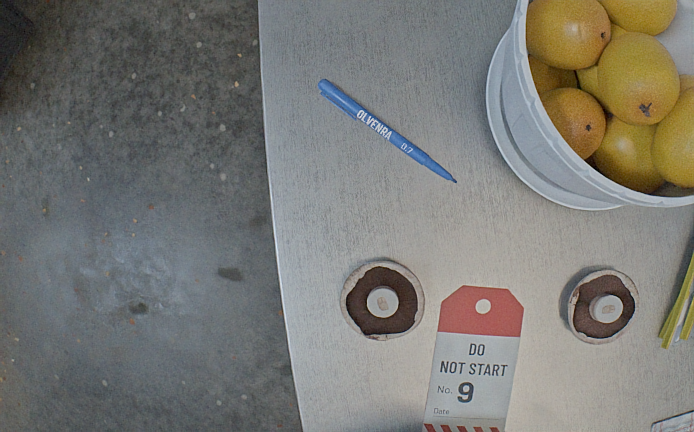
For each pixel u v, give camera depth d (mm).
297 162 453
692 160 305
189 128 1344
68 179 1273
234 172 1310
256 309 1190
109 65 1393
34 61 1385
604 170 372
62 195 1255
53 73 1376
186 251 1231
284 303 410
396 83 480
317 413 375
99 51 1406
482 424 373
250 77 1398
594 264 427
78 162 1292
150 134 1332
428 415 376
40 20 1432
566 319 410
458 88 480
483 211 443
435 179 452
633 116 324
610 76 335
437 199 446
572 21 357
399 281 409
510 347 400
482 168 456
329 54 487
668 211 444
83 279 1178
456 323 407
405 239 433
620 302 388
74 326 1126
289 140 459
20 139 1300
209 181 1298
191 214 1266
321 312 409
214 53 1418
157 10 1455
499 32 500
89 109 1346
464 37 497
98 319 1142
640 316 409
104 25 1434
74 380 1064
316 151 457
